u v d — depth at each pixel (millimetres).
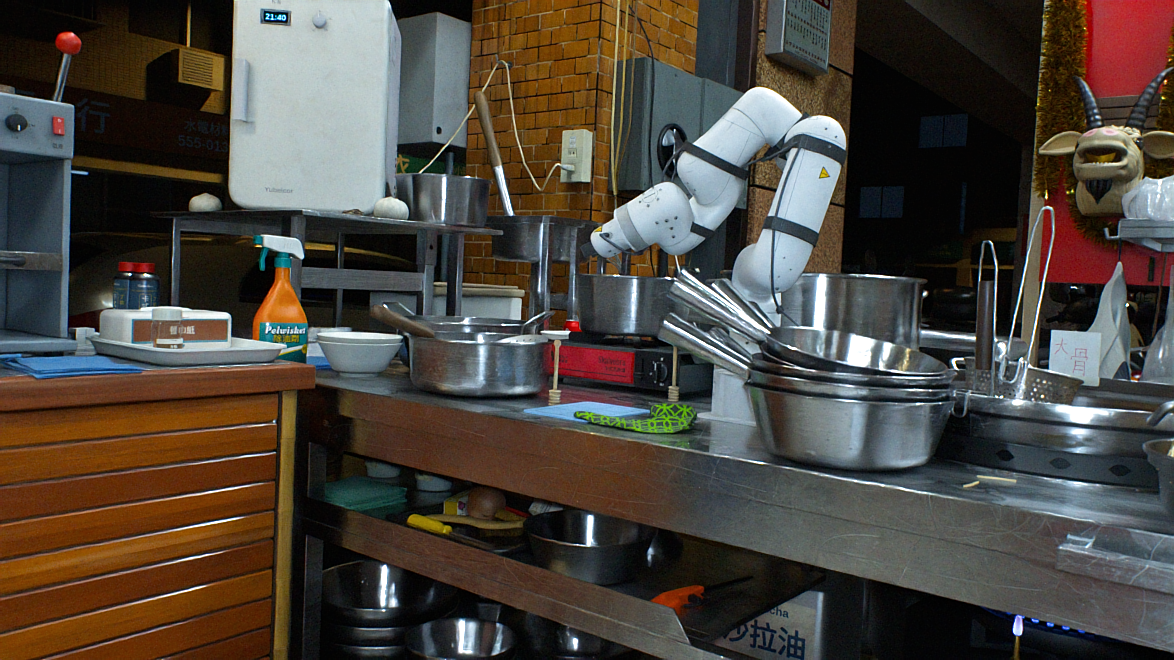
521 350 1578
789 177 1350
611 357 1792
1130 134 2240
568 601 1325
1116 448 1085
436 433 1481
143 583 1441
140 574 1437
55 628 1343
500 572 1408
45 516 1327
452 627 1779
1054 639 1233
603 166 2998
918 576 1021
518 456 1391
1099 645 1214
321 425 1695
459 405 1487
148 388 1406
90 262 4679
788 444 1109
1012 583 960
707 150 1430
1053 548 922
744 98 1450
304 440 1733
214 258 5056
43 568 1324
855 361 1269
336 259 2716
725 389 1453
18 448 1291
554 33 3055
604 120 2987
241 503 1565
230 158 2172
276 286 1813
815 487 1079
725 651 1182
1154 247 1939
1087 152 2252
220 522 1538
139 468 1432
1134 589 892
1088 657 1220
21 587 1304
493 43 3228
